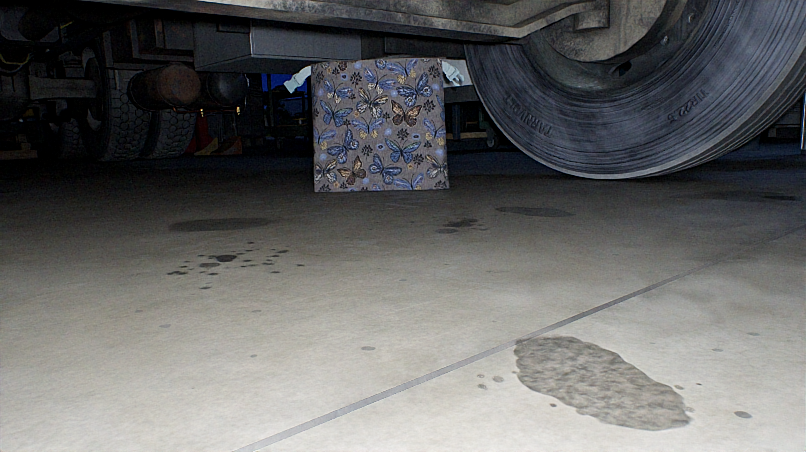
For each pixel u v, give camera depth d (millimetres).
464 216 1089
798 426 311
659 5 1452
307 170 2592
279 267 724
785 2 1266
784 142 3748
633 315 499
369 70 1524
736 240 791
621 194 1339
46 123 5527
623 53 1552
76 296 622
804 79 1374
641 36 1495
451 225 989
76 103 4240
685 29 1696
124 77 3883
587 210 1110
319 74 1571
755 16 1310
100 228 1096
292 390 376
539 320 494
